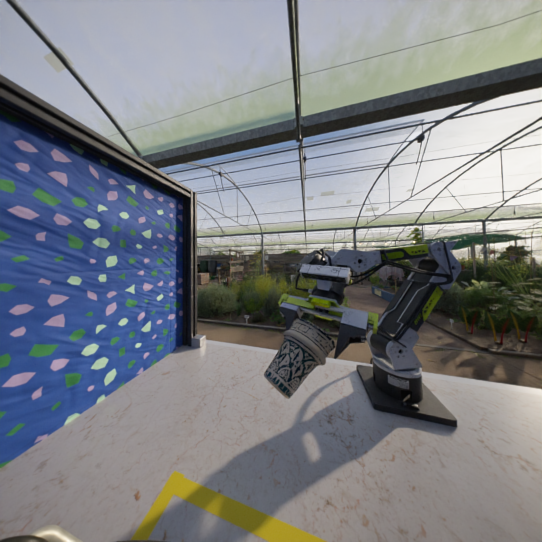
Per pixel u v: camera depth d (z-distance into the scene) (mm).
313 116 1534
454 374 1426
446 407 363
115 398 396
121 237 441
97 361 386
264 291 3452
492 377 1385
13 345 277
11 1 1200
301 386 428
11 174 279
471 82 1230
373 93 1401
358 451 282
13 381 276
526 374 1418
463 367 1517
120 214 440
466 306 3076
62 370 331
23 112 275
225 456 276
